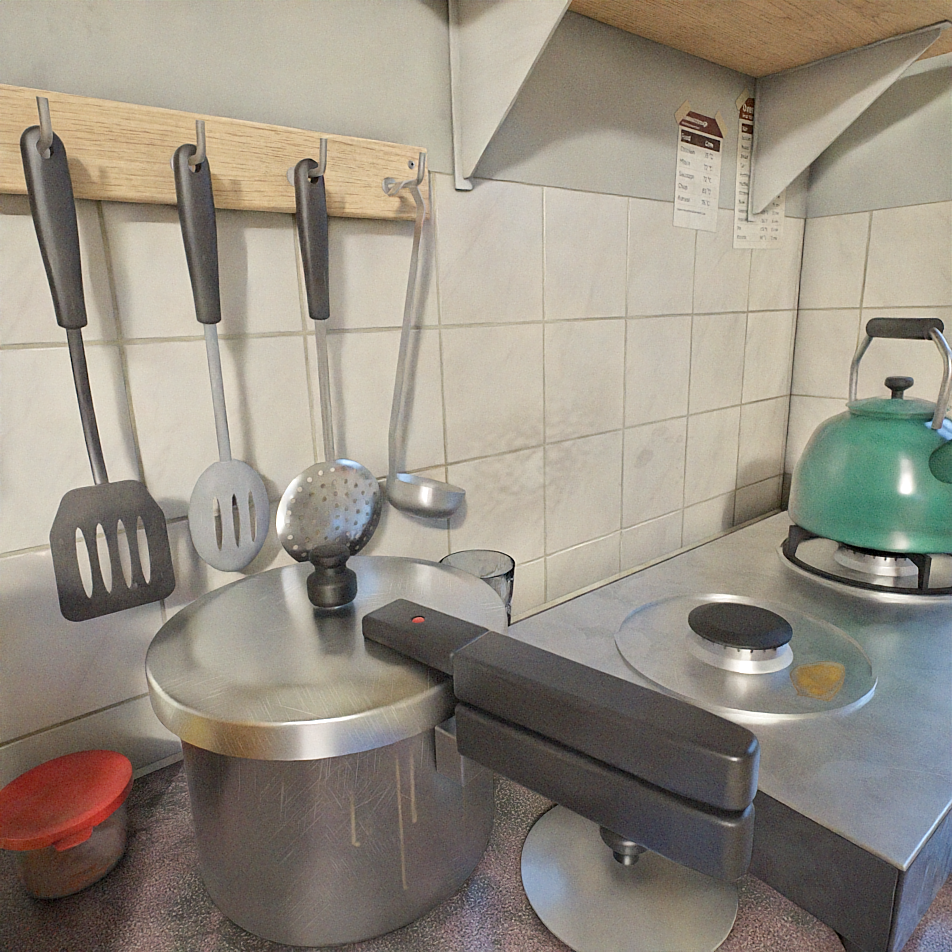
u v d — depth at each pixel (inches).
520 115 27.83
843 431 27.66
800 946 15.67
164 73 19.45
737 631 21.72
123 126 18.08
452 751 15.35
